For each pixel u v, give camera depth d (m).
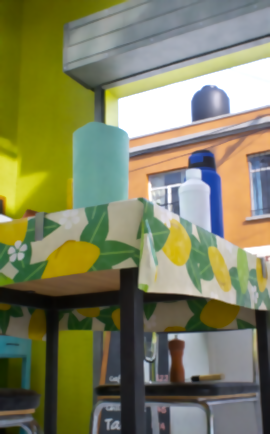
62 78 4.998
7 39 5.173
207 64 4.379
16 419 0.975
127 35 4.221
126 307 0.961
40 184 4.863
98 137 1.158
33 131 5.032
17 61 5.254
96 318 1.894
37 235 1.029
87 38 4.407
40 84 5.112
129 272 0.972
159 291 0.934
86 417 4.175
